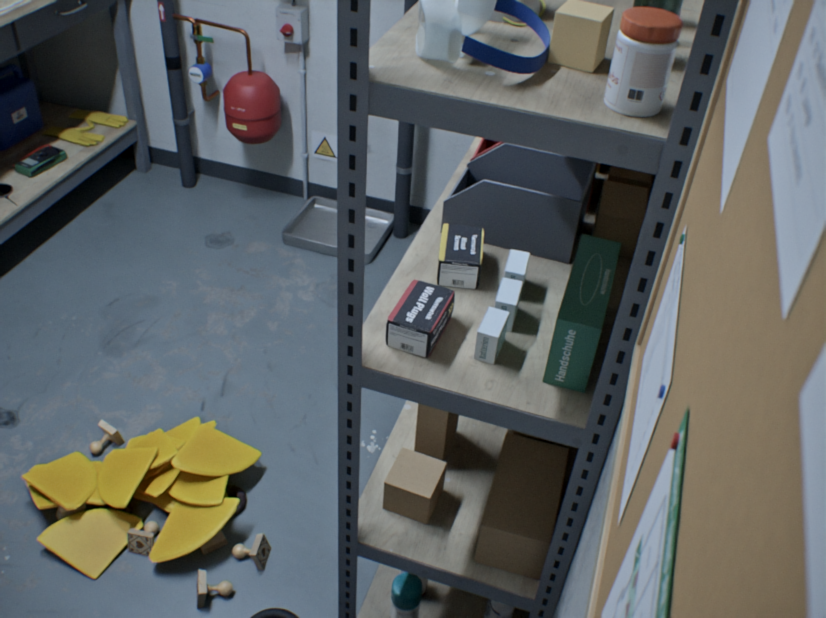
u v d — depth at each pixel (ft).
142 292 9.139
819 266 0.753
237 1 9.480
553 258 4.532
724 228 1.455
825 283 0.719
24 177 9.426
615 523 2.059
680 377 1.545
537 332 4.047
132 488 6.553
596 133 2.721
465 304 4.192
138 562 6.454
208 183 11.053
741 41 1.920
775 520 0.687
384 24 9.051
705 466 1.065
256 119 9.543
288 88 9.965
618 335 3.181
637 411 2.221
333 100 9.857
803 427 0.667
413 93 2.860
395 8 8.896
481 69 3.019
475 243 4.337
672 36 2.598
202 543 6.291
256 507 6.938
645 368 2.317
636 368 2.682
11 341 8.392
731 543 0.818
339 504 4.501
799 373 0.731
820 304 0.719
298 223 10.299
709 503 0.978
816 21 1.041
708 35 2.406
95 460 7.237
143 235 10.013
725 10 2.348
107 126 10.513
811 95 0.965
